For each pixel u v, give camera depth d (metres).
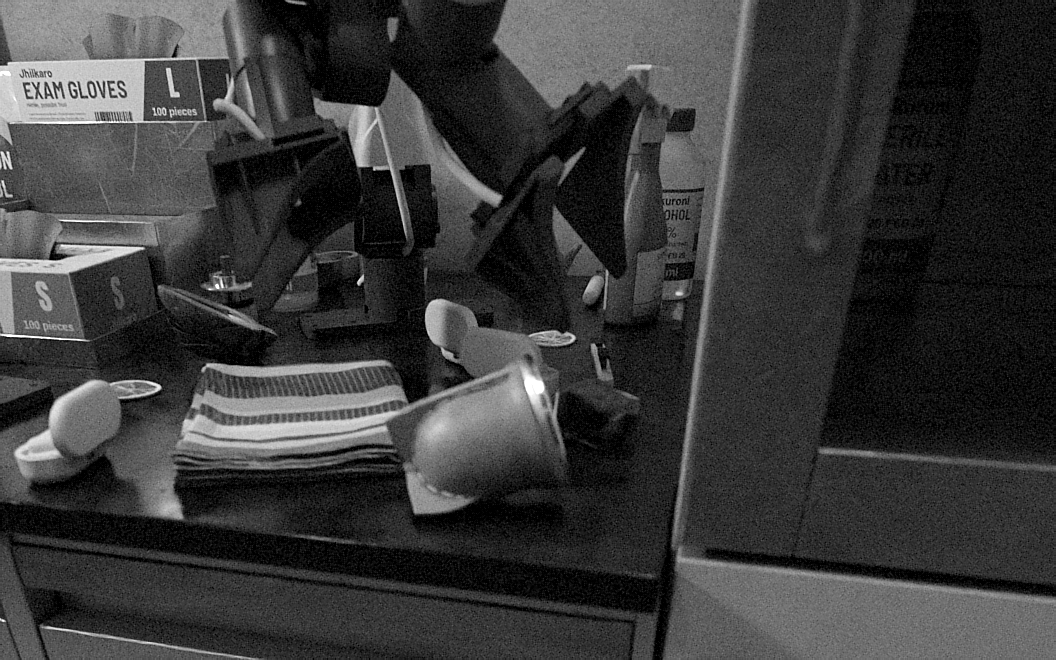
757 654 0.509
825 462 0.441
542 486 0.538
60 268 0.803
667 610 0.535
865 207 0.379
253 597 0.592
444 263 1.176
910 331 0.654
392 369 0.754
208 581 0.595
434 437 0.521
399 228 0.854
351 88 0.697
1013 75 0.697
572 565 0.491
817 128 0.369
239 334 0.781
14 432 0.687
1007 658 0.469
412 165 0.837
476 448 0.512
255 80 0.643
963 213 0.754
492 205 0.586
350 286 1.105
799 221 0.388
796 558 0.488
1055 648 0.459
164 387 0.775
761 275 0.404
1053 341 0.625
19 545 0.626
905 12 0.341
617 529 0.527
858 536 0.456
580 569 0.489
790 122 0.370
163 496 0.580
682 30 0.972
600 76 1.016
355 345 0.877
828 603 0.481
